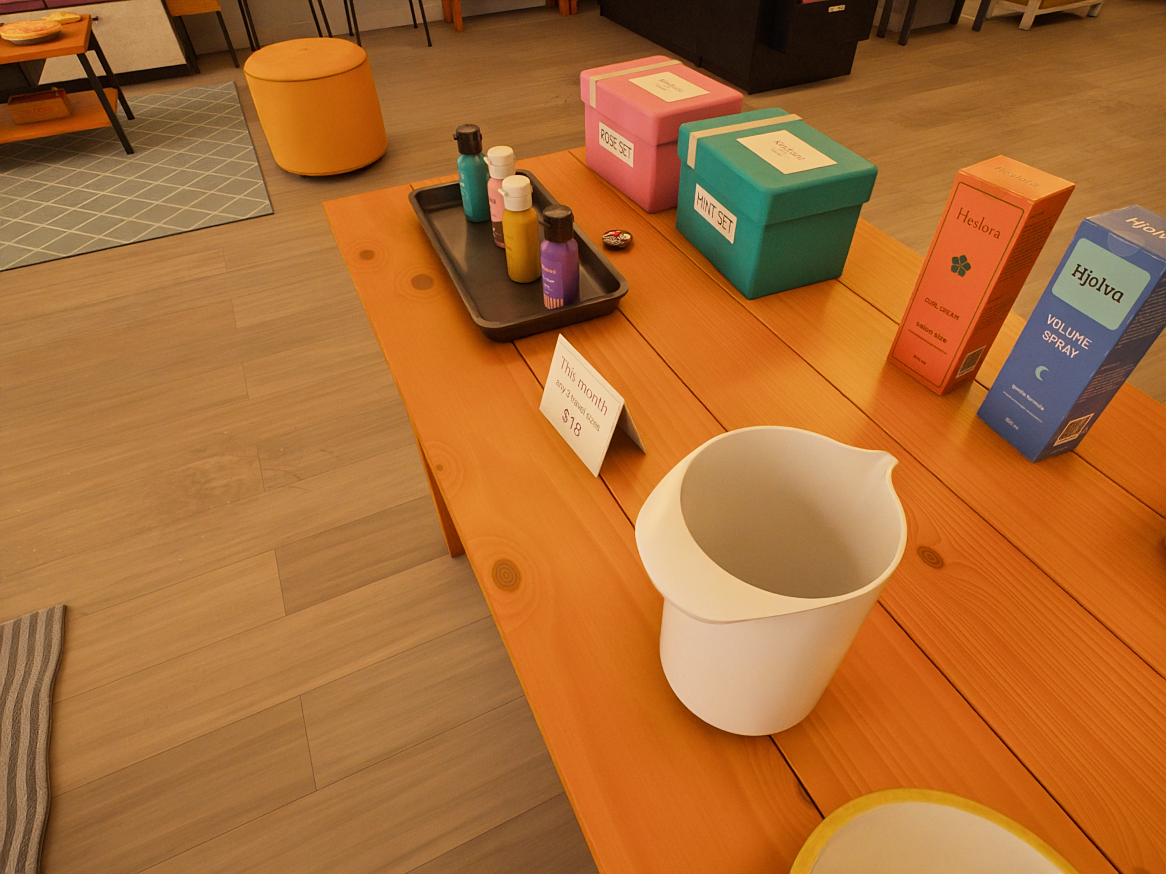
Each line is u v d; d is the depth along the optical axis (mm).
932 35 3968
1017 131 2949
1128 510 520
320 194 2649
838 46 3371
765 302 728
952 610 463
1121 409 599
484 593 496
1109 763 391
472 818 1071
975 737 403
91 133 3130
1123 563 487
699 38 3516
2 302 2150
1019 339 535
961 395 617
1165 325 475
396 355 675
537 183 876
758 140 718
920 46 3824
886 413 602
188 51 3651
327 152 2617
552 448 579
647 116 788
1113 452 563
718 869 358
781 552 423
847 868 332
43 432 1720
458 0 4095
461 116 3205
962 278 551
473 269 779
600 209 886
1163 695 418
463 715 1187
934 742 401
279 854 1041
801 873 297
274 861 1035
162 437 1699
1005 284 539
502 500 540
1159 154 2755
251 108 3336
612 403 521
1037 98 3222
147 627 1322
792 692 348
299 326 2025
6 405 1797
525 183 683
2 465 1641
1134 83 3339
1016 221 496
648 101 808
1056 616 458
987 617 458
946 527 512
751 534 420
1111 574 480
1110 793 380
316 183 2720
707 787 386
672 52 3834
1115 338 465
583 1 4689
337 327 2018
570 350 560
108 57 3471
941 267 564
